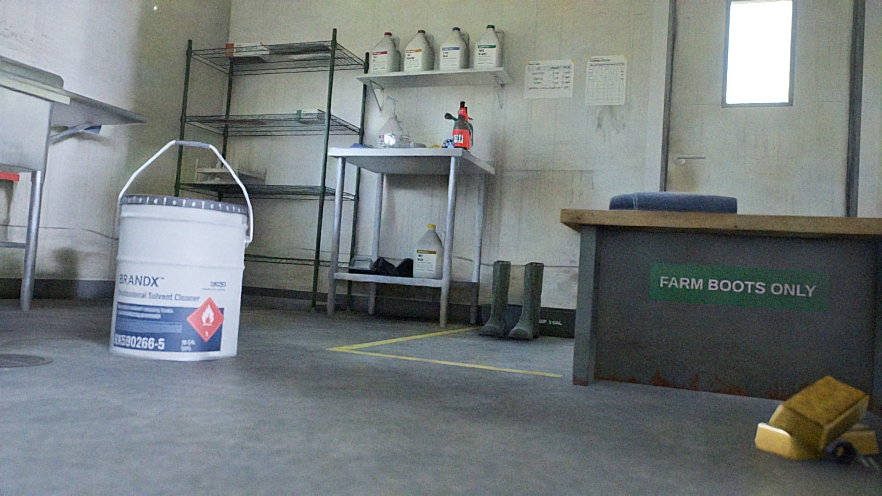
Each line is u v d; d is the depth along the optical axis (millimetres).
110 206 3814
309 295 4311
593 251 1732
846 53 3417
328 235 4298
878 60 3271
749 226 1579
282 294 4384
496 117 3952
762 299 1698
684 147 3666
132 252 1685
